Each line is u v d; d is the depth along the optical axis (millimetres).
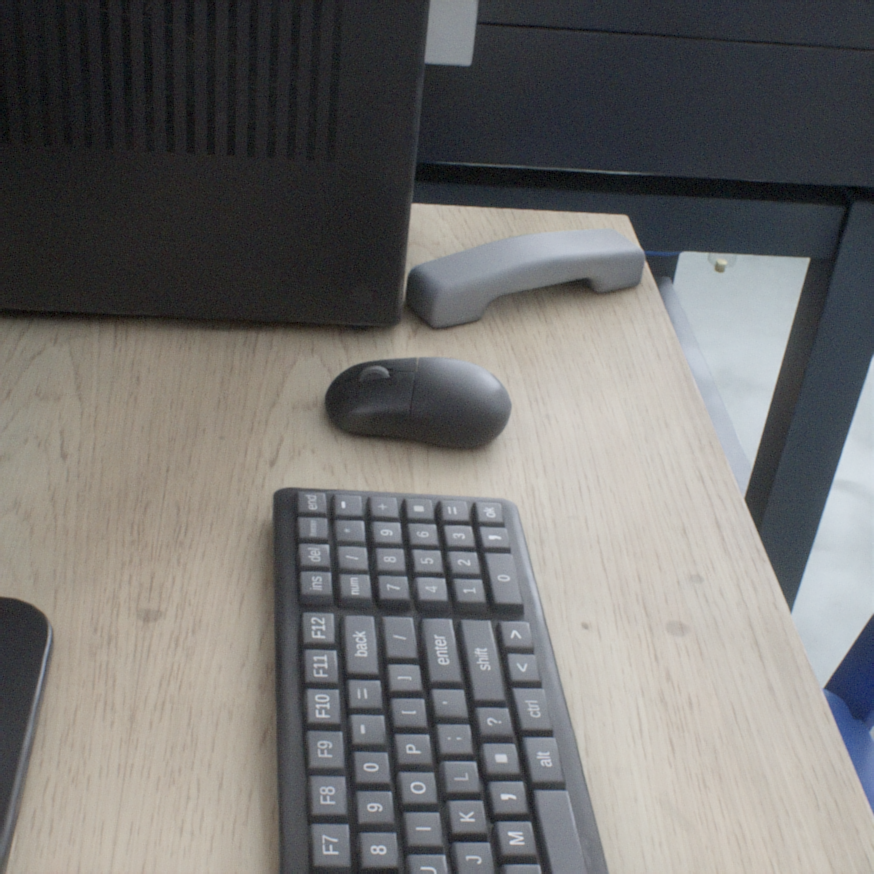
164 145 845
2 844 564
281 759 603
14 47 805
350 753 610
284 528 732
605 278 1004
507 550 736
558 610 728
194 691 658
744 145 1289
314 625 666
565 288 1018
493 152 1276
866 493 2134
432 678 648
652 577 758
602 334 968
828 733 673
